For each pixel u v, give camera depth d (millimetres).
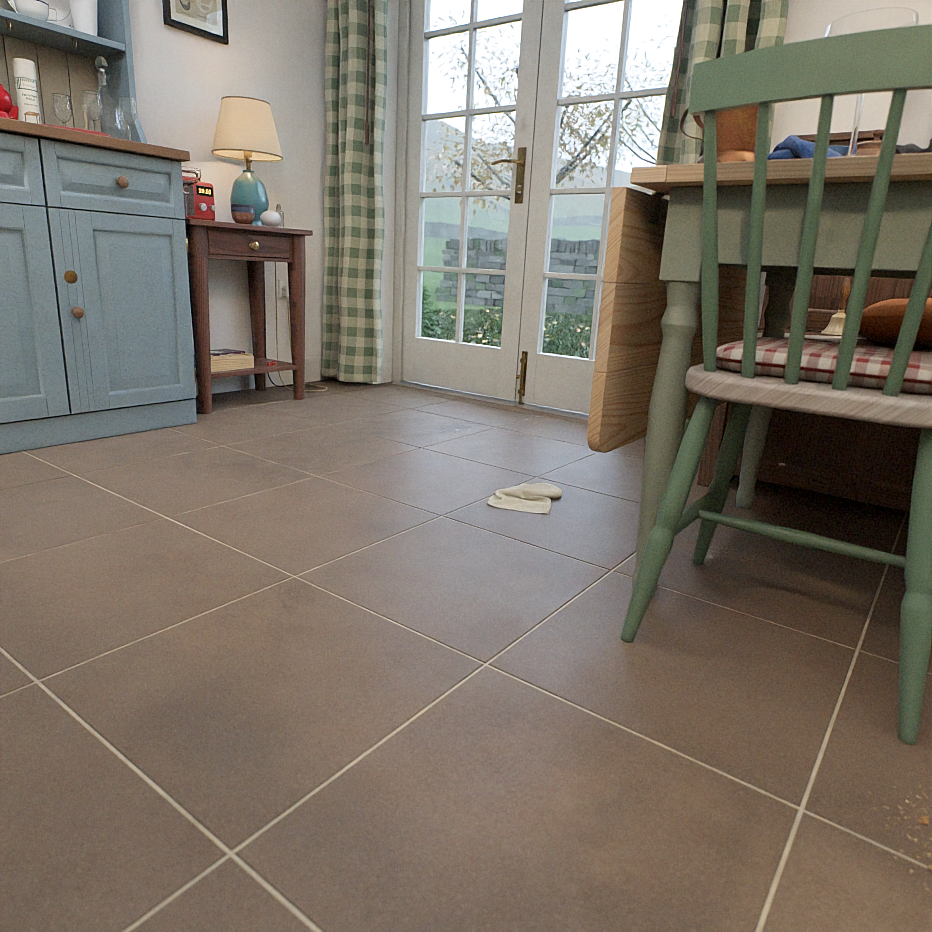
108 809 727
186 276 2258
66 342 2001
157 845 686
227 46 2676
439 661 1032
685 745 874
